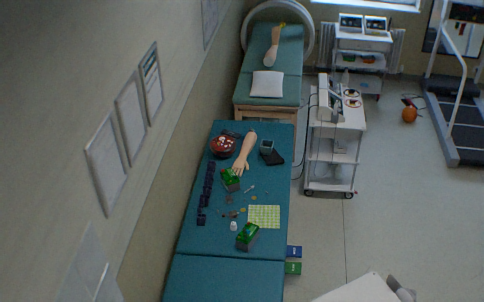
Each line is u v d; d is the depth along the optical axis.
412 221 3.831
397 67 5.547
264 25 5.047
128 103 1.780
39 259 1.179
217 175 3.082
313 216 3.820
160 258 2.450
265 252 2.612
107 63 1.539
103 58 1.499
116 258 1.787
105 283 1.670
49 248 1.234
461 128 4.690
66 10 1.191
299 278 3.348
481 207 4.003
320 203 3.938
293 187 4.071
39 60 1.089
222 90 4.115
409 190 4.120
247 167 3.117
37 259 1.168
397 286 2.326
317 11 5.080
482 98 5.503
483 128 4.725
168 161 2.488
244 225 2.758
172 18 2.288
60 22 1.168
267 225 2.765
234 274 2.488
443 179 4.263
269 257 2.593
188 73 2.771
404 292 2.213
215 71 3.681
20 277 1.081
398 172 4.301
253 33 4.862
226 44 4.106
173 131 2.542
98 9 1.402
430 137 4.768
